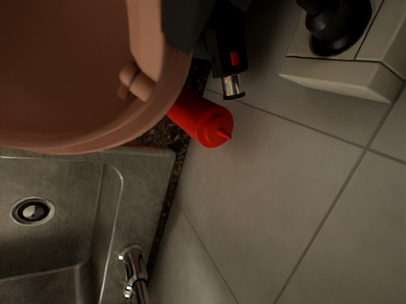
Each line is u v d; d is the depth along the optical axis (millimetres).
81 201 560
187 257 409
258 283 258
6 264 539
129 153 382
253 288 264
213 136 247
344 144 188
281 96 250
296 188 225
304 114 223
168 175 443
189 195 421
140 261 451
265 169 262
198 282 370
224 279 312
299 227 218
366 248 169
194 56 294
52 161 486
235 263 295
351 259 177
